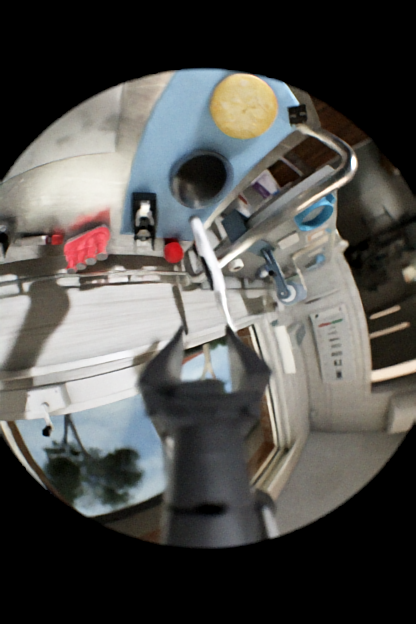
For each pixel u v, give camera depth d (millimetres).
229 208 788
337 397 697
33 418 91
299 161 148
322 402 805
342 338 690
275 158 115
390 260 1726
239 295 606
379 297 2467
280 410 627
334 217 241
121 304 293
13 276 117
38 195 55
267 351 692
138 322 308
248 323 651
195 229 217
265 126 62
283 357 671
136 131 57
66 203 96
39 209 72
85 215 133
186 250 367
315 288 878
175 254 260
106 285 280
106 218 160
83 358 205
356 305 614
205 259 204
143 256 368
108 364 262
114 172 96
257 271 606
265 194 609
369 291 2708
